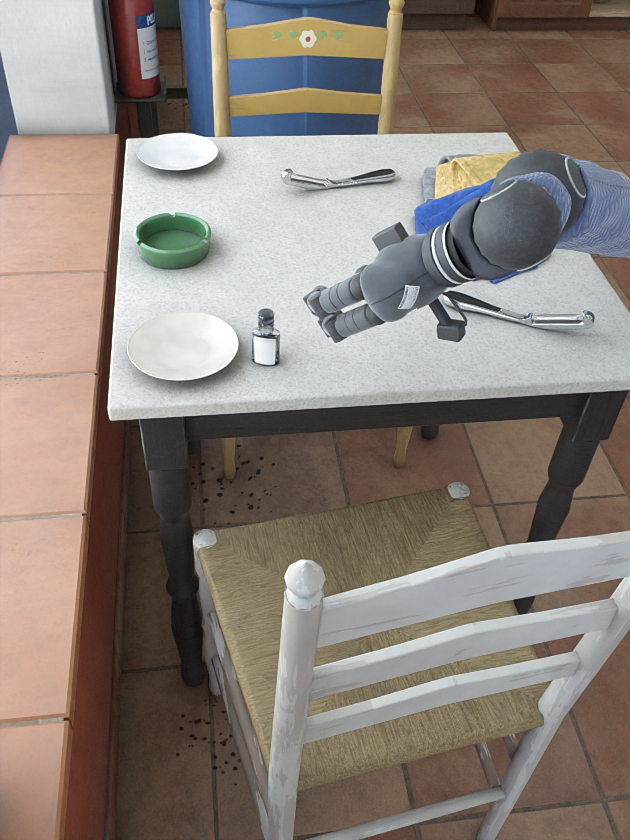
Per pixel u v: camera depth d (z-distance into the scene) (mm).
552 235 695
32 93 1890
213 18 1535
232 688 1190
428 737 974
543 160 758
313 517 1210
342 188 1335
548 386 1008
